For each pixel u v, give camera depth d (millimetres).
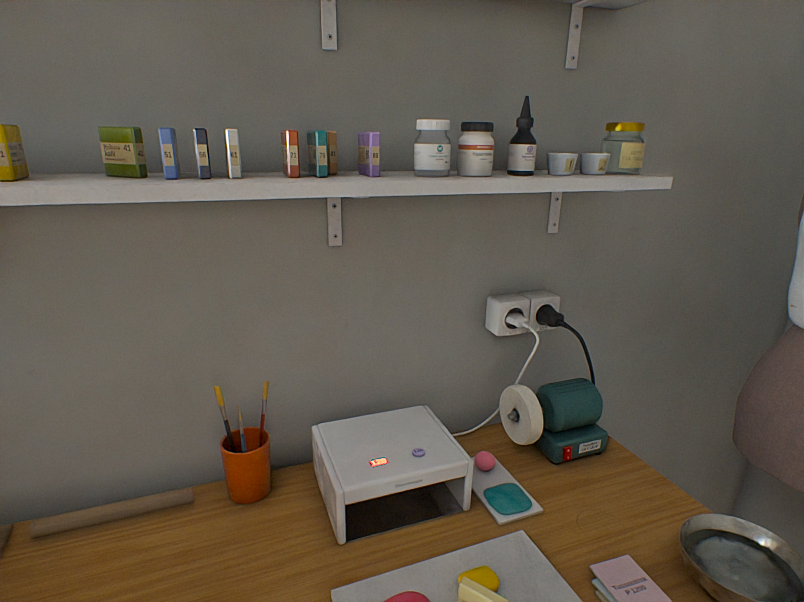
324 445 742
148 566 637
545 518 730
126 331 705
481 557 645
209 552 660
